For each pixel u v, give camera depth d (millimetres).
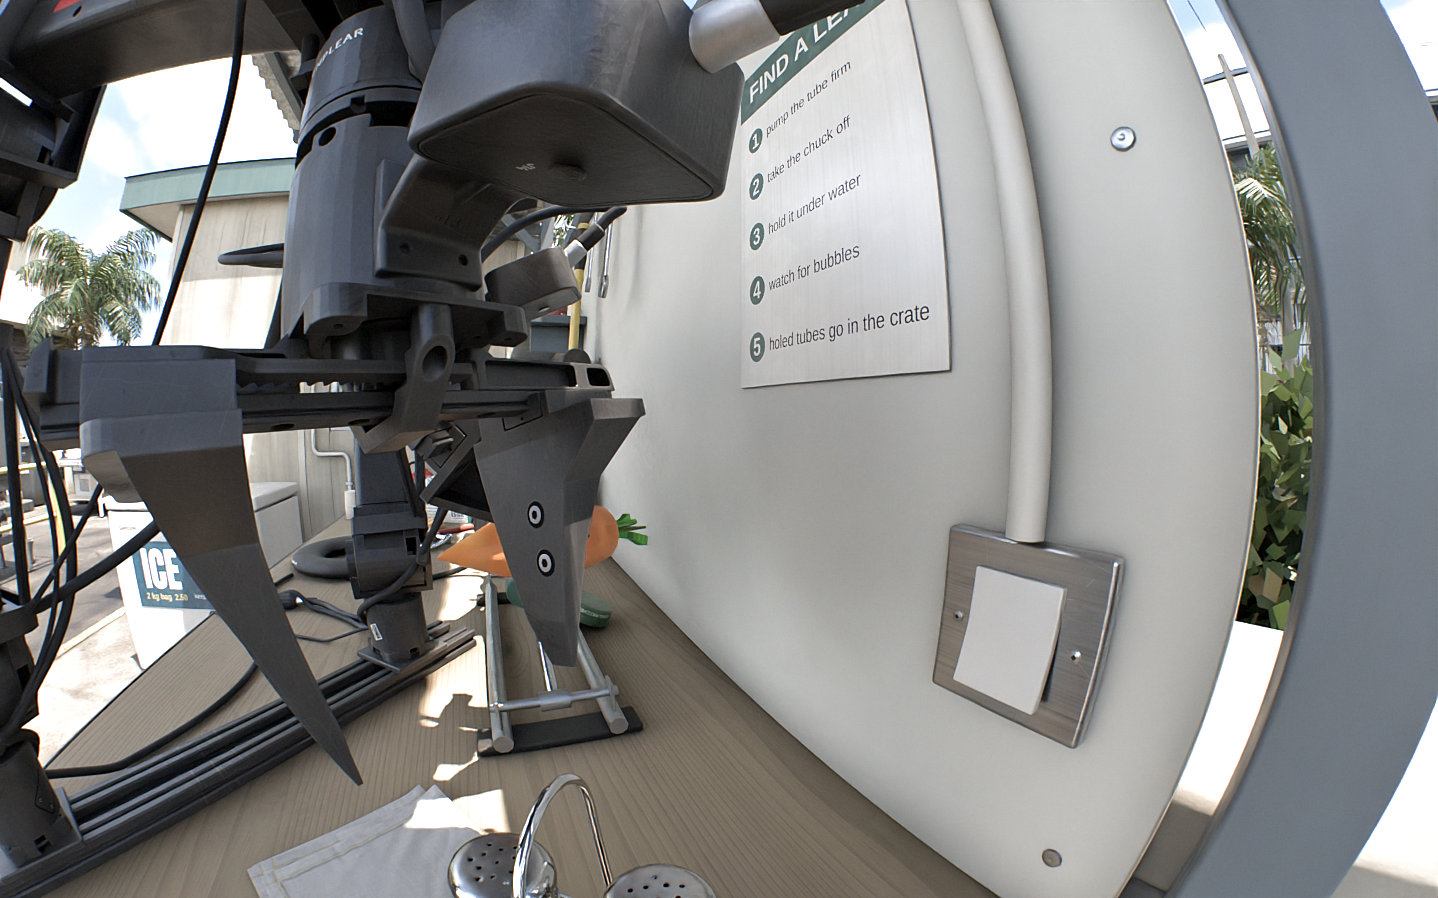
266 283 1737
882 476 265
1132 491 141
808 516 328
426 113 56
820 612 316
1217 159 96
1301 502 359
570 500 136
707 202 464
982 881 173
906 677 243
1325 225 52
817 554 319
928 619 232
